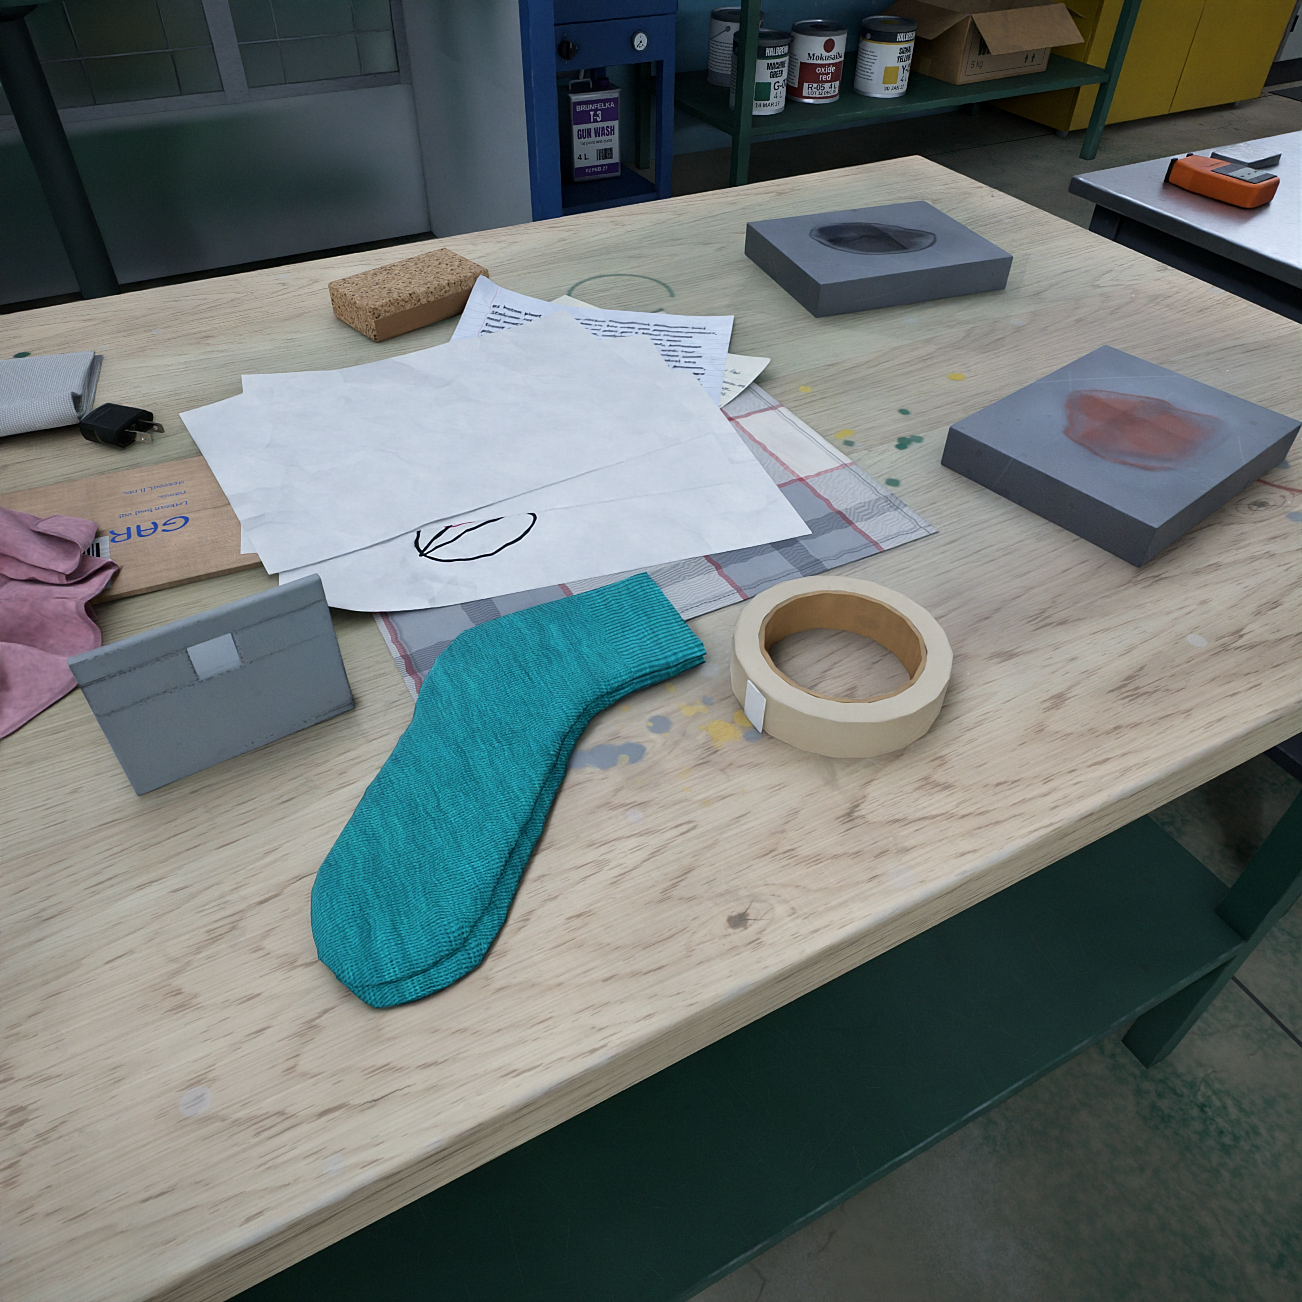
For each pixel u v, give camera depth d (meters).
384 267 0.790
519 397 0.689
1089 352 0.762
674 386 0.706
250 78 2.550
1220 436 0.619
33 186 2.468
